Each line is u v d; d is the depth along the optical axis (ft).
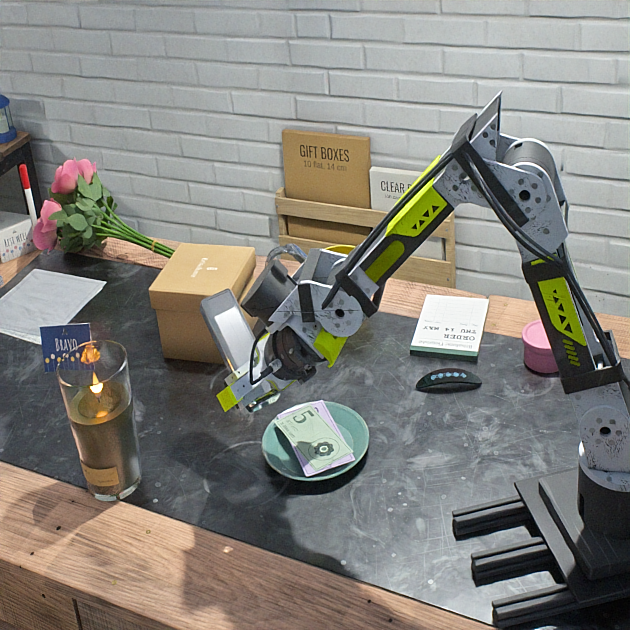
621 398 3.600
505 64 7.519
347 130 8.444
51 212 6.209
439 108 7.946
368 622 3.828
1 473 4.863
